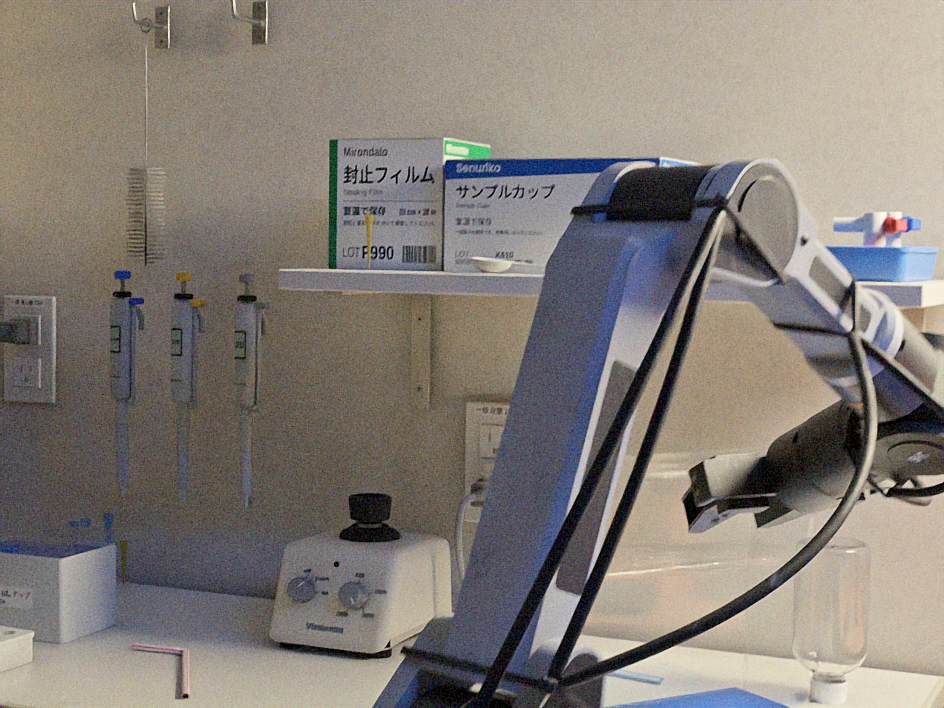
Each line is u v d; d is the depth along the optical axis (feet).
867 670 4.833
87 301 5.970
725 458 3.546
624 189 2.717
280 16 5.585
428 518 5.463
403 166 4.896
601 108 5.143
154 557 5.913
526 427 2.504
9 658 4.680
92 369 5.977
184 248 5.790
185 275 5.462
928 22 4.733
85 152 5.938
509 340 5.311
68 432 6.036
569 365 2.484
